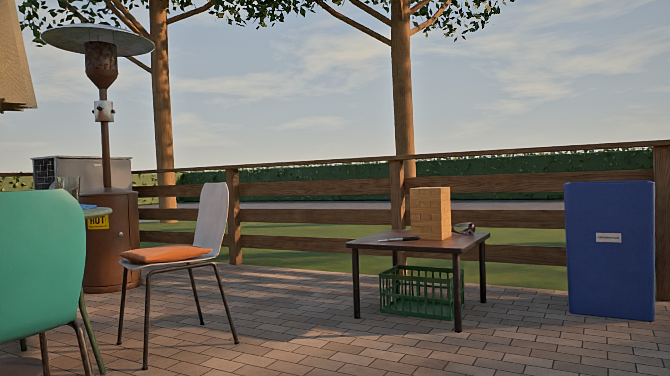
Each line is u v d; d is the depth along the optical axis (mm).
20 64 1992
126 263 2315
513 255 3372
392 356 2130
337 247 4108
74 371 2087
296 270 4206
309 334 2470
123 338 2512
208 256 2419
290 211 4347
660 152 2837
